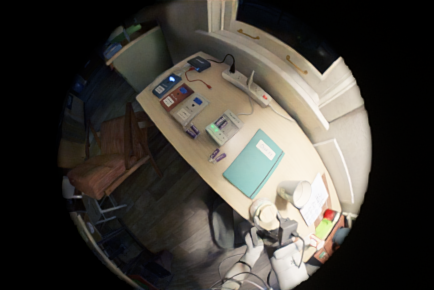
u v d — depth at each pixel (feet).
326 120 0.833
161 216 3.337
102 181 1.159
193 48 1.685
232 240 2.349
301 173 1.197
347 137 0.648
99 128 3.856
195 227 3.299
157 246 3.100
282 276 0.289
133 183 3.498
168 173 3.576
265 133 1.228
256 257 1.242
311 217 1.035
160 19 1.087
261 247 1.347
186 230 3.273
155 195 3.454
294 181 0.909
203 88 1.361
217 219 2.453
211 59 1.461
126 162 1.867
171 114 1.304
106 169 1.388
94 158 1.804
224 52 1.304
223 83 1.375
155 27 1.289
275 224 1.101
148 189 3.480
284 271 0.316
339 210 1.051
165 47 2.101
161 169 3.594
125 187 3.463
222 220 2.449
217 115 1.300
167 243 3.151
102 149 2.375
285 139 1.263
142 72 2.291
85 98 4.347
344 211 1.009
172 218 3.339
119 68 1.582
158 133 3.780
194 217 3.359
